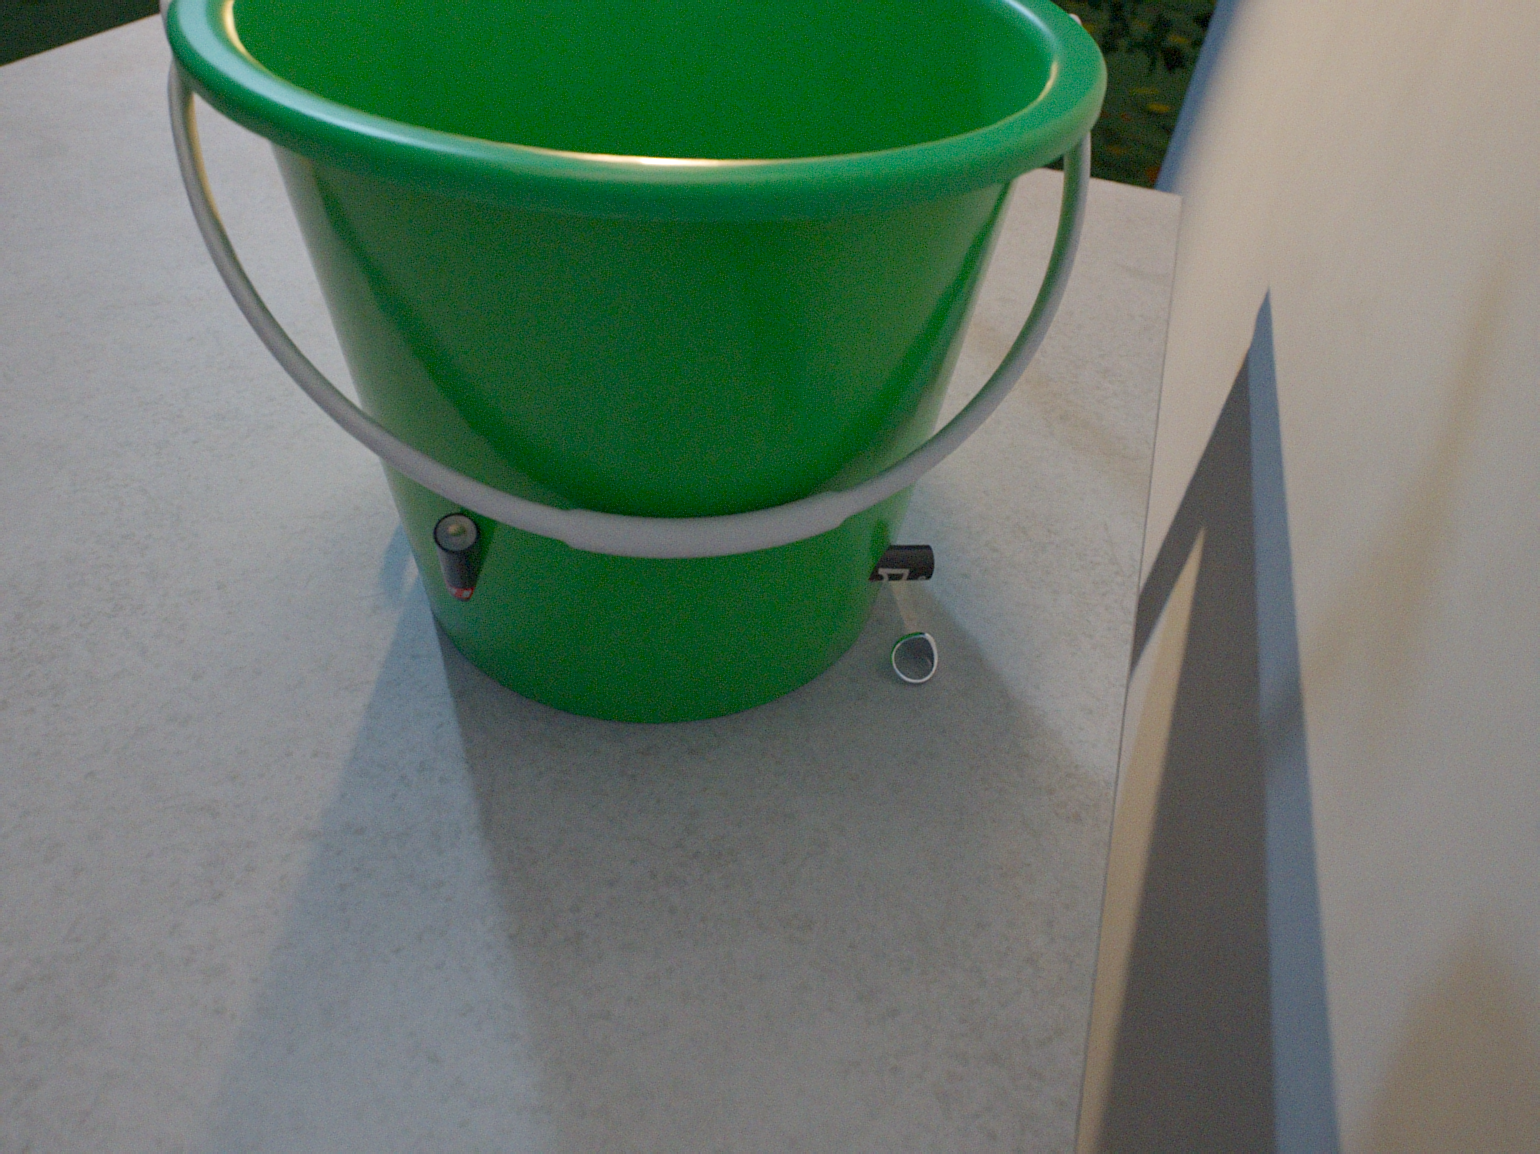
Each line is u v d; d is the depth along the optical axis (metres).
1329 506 0.496
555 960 0.318
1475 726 0.313
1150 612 0.860
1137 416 0.567
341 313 0.300
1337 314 0.568
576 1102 0.288
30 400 0.502
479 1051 0.296
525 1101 0.288
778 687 0.393
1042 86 0.304
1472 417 0.371
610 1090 0.291
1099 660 0.429
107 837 0.337
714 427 0.283
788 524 0.303
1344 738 0.405
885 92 0.400
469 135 0.408
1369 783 0.373
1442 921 0.301
